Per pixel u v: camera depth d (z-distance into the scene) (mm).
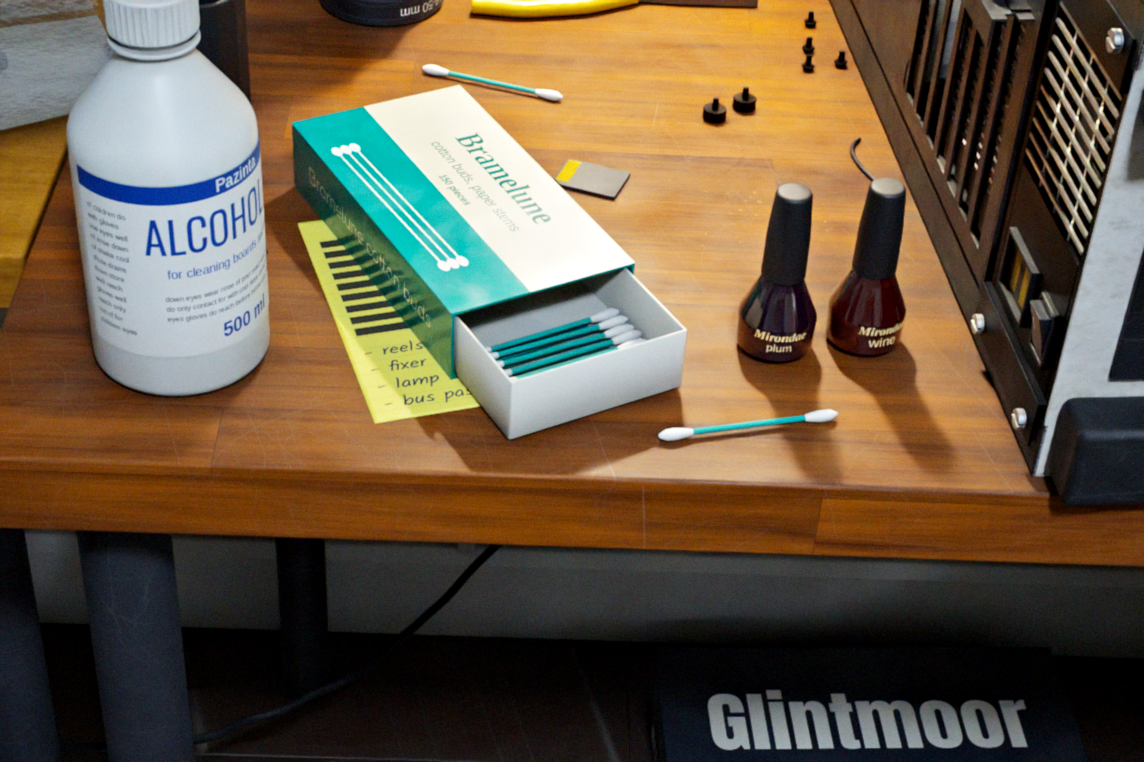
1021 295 790
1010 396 795
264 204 905
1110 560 792
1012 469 781
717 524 779
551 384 770
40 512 773
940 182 893
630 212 916
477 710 1669
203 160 726
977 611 1721
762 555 1693
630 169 946
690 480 766
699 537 783
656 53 1040
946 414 807
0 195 903
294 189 917
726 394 810
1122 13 677
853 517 777
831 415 796
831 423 798
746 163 956
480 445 776
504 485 766
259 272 781
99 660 878
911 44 935
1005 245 800
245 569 1686
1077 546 787
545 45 1041
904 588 1704
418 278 809
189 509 772
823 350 838
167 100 720
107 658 873
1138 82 669
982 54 836
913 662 1642
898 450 787
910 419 803
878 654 1647
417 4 1045
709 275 878
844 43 1059
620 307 837
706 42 1052
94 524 777
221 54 933
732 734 1568
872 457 782
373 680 1690
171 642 877
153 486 765
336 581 1695
